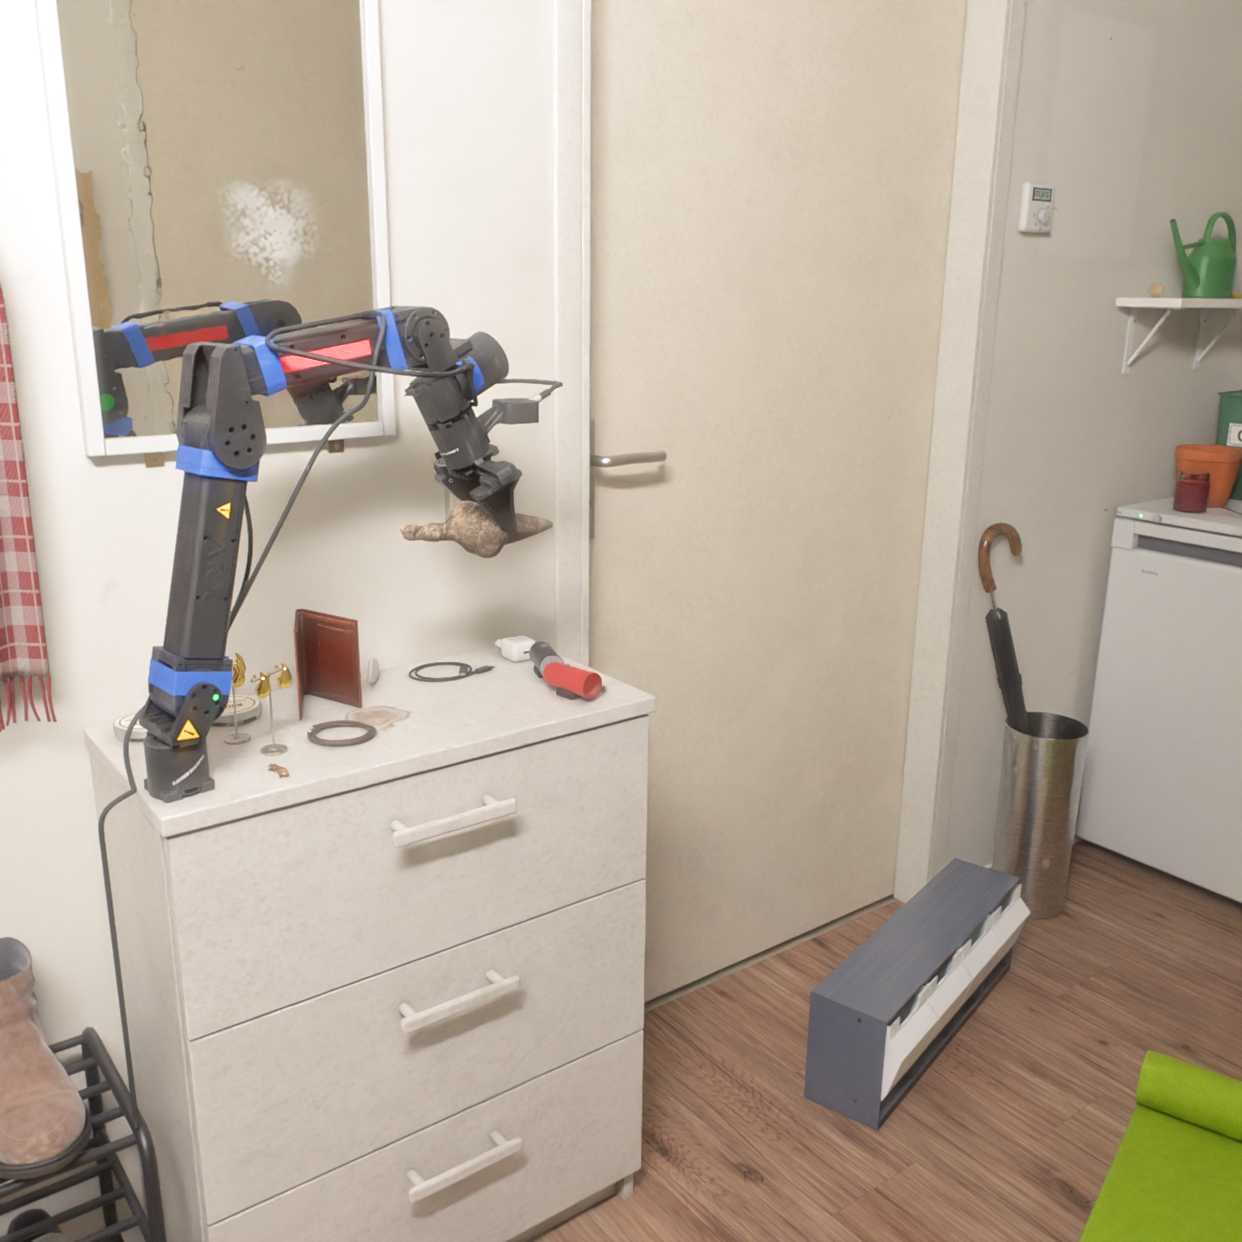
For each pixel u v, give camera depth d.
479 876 1.430
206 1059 1.263
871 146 2.086
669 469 1.973
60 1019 1.473
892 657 2.450
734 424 2.038
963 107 2.185
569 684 1.504
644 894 1.609
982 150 2.168
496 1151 1.497
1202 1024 2.198
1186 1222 1.724
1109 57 2.305
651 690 2.061
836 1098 1.942
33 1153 1.203
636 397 1.898
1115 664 2.694
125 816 1.307
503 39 1.534
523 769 1.434
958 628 2.417
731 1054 2.096
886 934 2.100
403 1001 1.403
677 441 1.970
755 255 1.981
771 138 1.945
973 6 2.137
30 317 1.277
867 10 2.009
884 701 2.467
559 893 1.515
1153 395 2.679
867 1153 1.860
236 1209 1.328
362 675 1.599
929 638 2.445
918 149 2.159
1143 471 2.727
